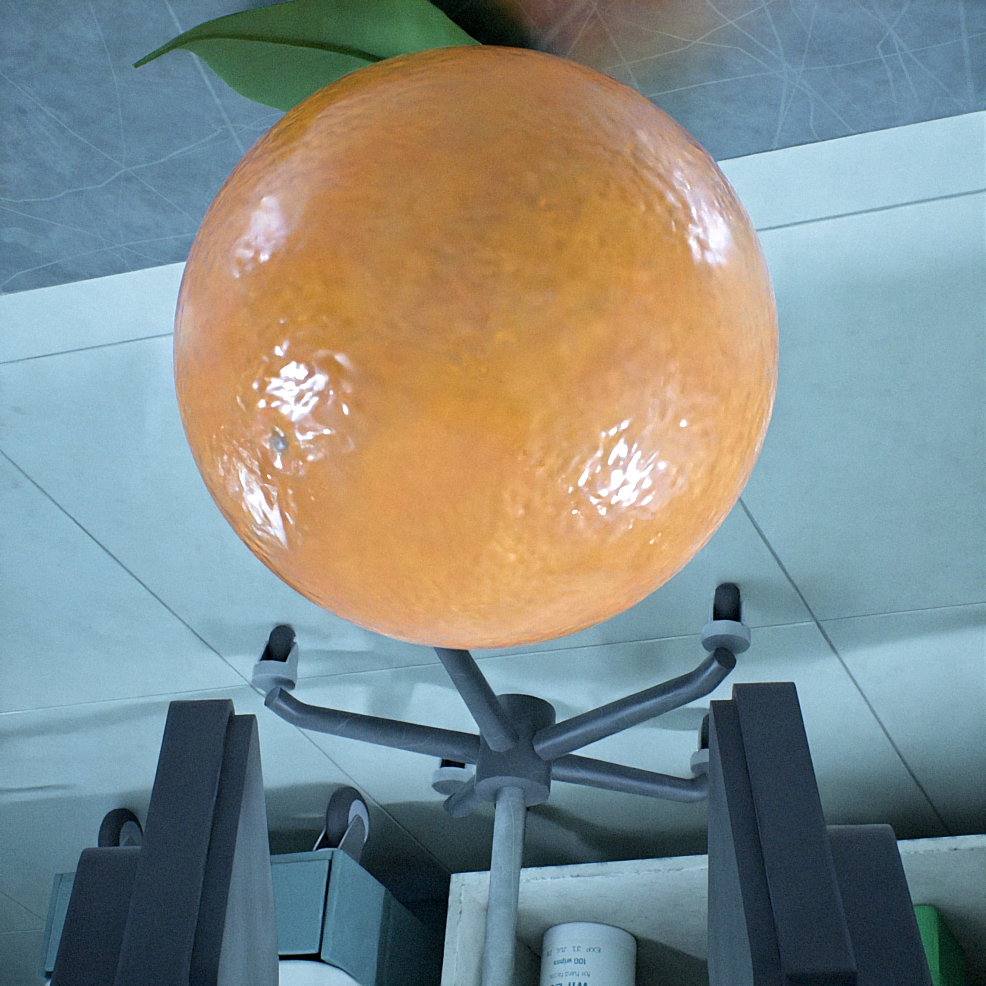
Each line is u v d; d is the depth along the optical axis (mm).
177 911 183
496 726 2287
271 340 285
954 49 323
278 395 285
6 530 2302
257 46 321
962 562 2197
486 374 277
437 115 287
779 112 337
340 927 2611
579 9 322
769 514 2154
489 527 284
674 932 2726
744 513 2156
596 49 329
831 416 2009
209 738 203
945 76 328
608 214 283
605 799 2722
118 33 335
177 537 2285
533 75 295
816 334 1909
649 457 285
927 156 1713
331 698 2559
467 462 280
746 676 2430
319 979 2576
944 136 1693
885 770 2590
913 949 188
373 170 284
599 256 280
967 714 2459
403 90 293
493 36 329
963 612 2277
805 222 1791
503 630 299
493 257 278
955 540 2164
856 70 328
